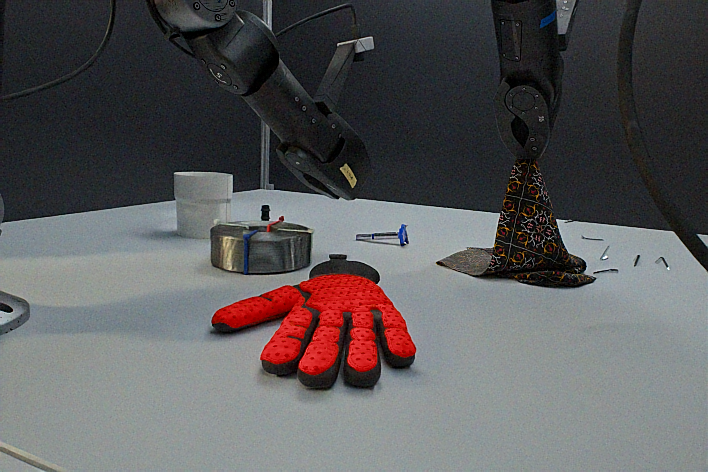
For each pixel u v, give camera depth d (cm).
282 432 27.1
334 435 27.1
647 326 47.5
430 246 79.2
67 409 28.1
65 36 84.8
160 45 105.0
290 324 38.0
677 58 105.0
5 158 77.9
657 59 106.4
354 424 28.3
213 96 123.4
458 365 36.7
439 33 123.1
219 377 32.8
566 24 54.3
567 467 25.5
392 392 32.2
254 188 146.2
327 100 59.8
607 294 57.6
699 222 108.5
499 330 44.2
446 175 128.4
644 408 31.9
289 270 58.9
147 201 107.1
